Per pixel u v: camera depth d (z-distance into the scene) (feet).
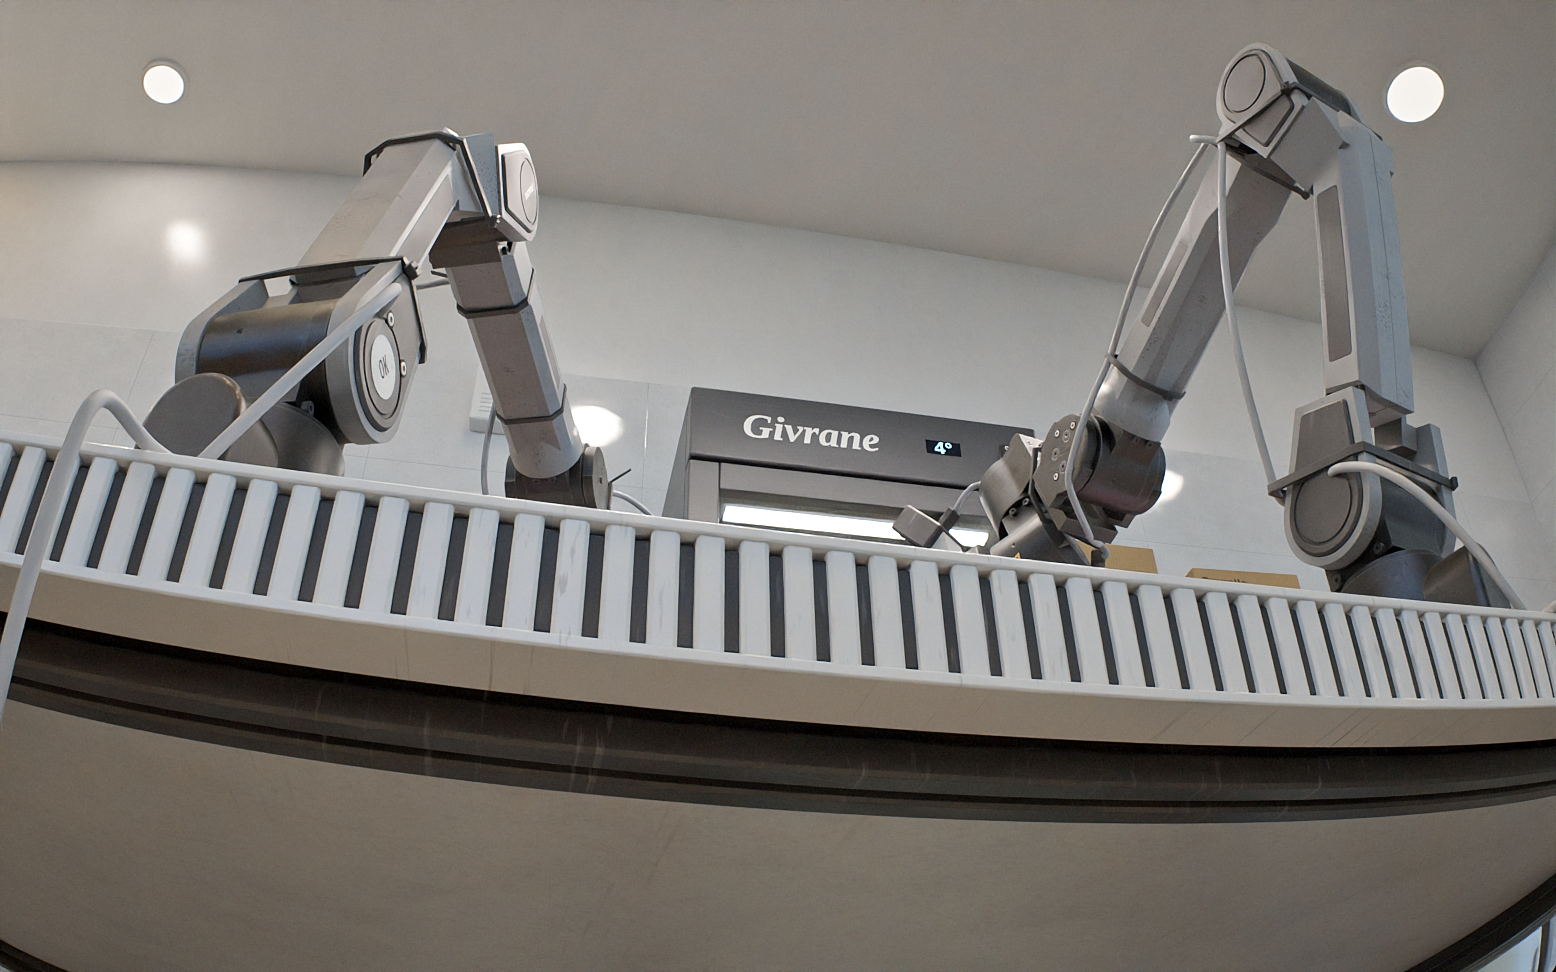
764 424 6.203
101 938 2.457
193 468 0.996
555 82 9.124
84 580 0.904
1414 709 1.145
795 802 1.175
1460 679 1.200
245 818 1.573
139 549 0.948
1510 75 8.538
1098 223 10.346
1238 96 2.220
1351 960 2.658
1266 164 2.254
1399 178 9.721
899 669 1.039
